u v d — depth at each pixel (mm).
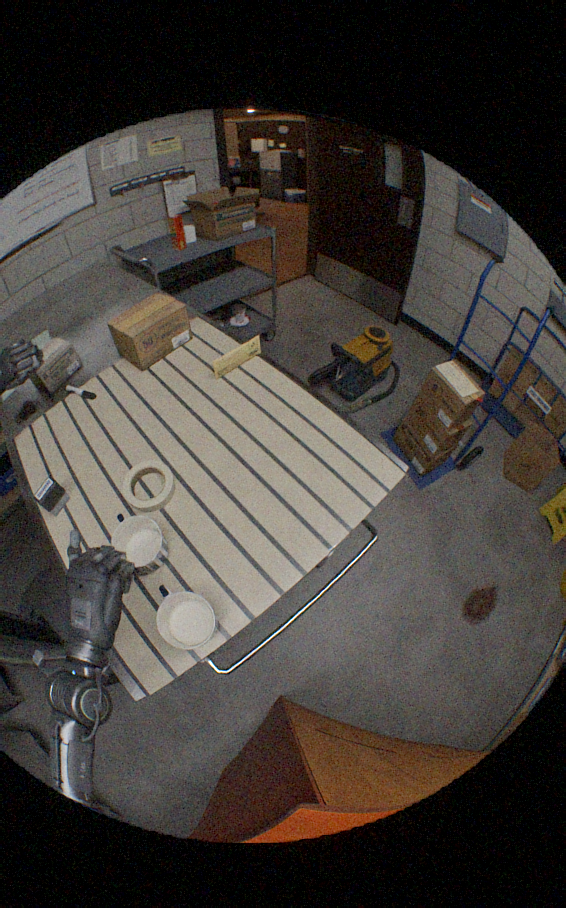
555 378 1383
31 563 1535
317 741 596
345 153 1321
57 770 190
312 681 1232
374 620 1346
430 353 2192
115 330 820
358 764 456
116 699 1196
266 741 778
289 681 1240
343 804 217
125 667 524
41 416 842
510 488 1607
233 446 750
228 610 578
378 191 1484
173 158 1107
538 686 819
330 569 1482
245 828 259
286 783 368
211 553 634
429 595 1372
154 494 701
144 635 557
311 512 665
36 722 1059
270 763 553
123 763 1002
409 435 1639
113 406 834
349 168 1454
